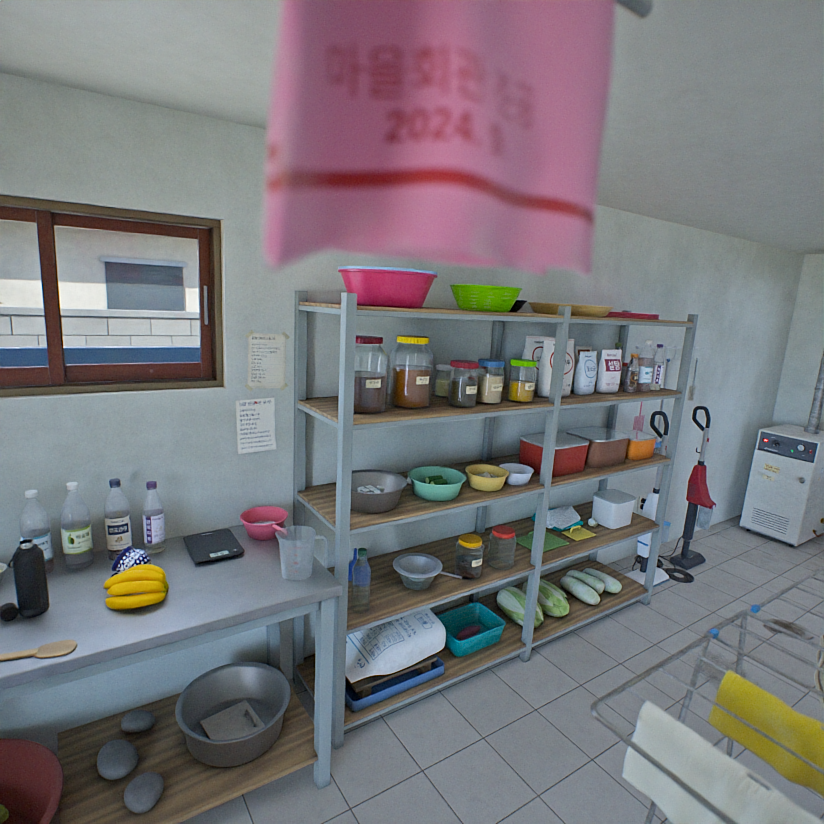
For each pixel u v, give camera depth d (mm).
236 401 1981
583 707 2300
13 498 1652
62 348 1719
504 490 2293
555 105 433
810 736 1041
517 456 2822
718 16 979
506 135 398
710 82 1262
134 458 1826
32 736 1824
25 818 1664
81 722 1907
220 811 1743
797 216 2798
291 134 287
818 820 832
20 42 1239
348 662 2134
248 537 1984
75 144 1553
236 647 2194
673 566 3641
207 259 1908
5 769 1697
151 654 1429
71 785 1650
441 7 354
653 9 971
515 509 2980
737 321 3931
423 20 359
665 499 2996
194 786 1677
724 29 1022
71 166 1559
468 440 2673
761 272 3983
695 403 3835
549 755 2041
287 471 2157
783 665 2643
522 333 2726
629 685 1131
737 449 4370
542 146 437
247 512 2042
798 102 1340
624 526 2979
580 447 2565
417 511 2013
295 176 325
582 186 463
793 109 1388
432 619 2312
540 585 2871
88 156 1576
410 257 485
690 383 3740
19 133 1476
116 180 1629
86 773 1696
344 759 1975
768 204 2557
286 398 2089
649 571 3100
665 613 3061
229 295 1888
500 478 2254
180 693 2066
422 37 362
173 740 1846
